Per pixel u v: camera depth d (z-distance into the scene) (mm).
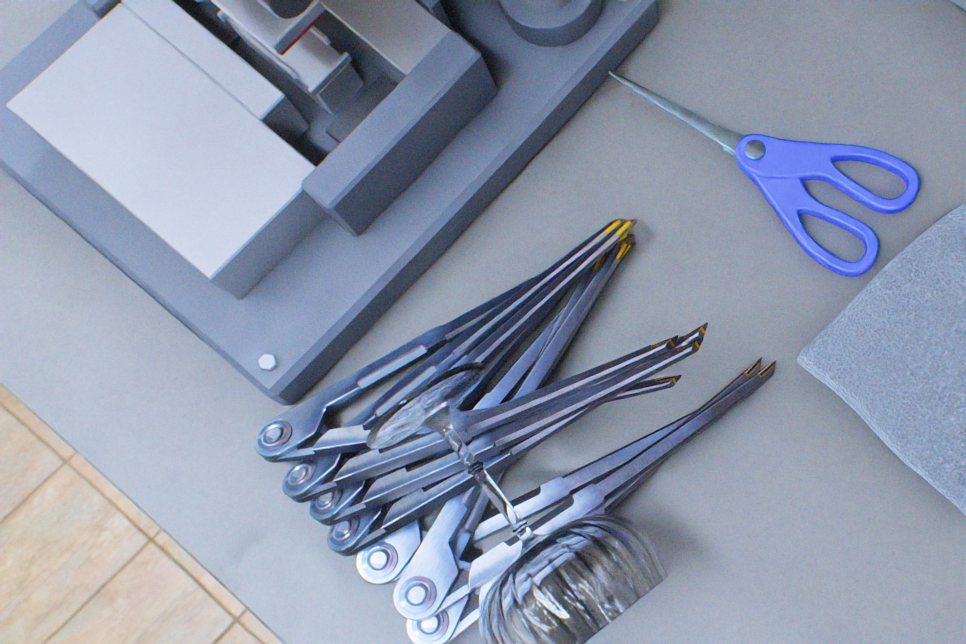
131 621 1577
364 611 644
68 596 1591
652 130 700
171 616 1574
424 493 625
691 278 676
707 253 679
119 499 1618
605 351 669
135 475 673
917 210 675
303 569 652
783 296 669
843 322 637
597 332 672
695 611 629
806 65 702
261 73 694
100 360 691
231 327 658
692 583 633
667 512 644
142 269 670
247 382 682
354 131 634
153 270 670
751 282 672
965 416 619
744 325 666
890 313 634
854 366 629
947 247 640
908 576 625
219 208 636
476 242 692
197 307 662
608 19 686
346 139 633
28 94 660
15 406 1661
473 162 671
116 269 704
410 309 685
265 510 662
